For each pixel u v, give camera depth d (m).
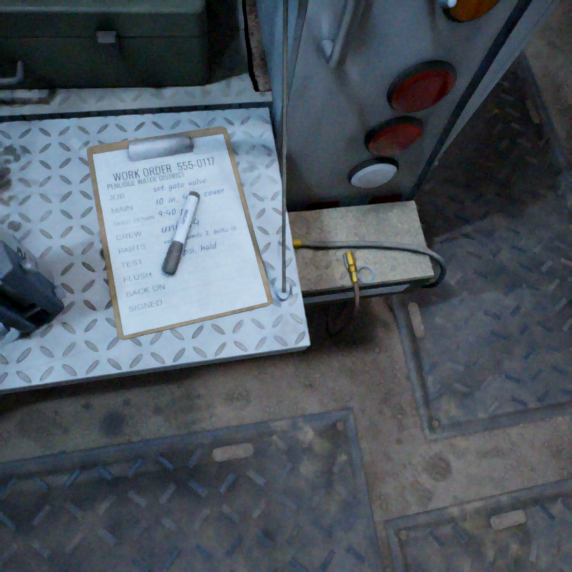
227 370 1.485
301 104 0.744
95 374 0.626
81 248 0.678
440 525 1.416
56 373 0.621
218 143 0.757
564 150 1.940
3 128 0.723
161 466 1.371
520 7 0.546
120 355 0.638
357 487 1.420
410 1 0.587
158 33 0.678
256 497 1.377
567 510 1.475
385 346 1.576
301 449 1.435
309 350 1.539
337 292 1.050
